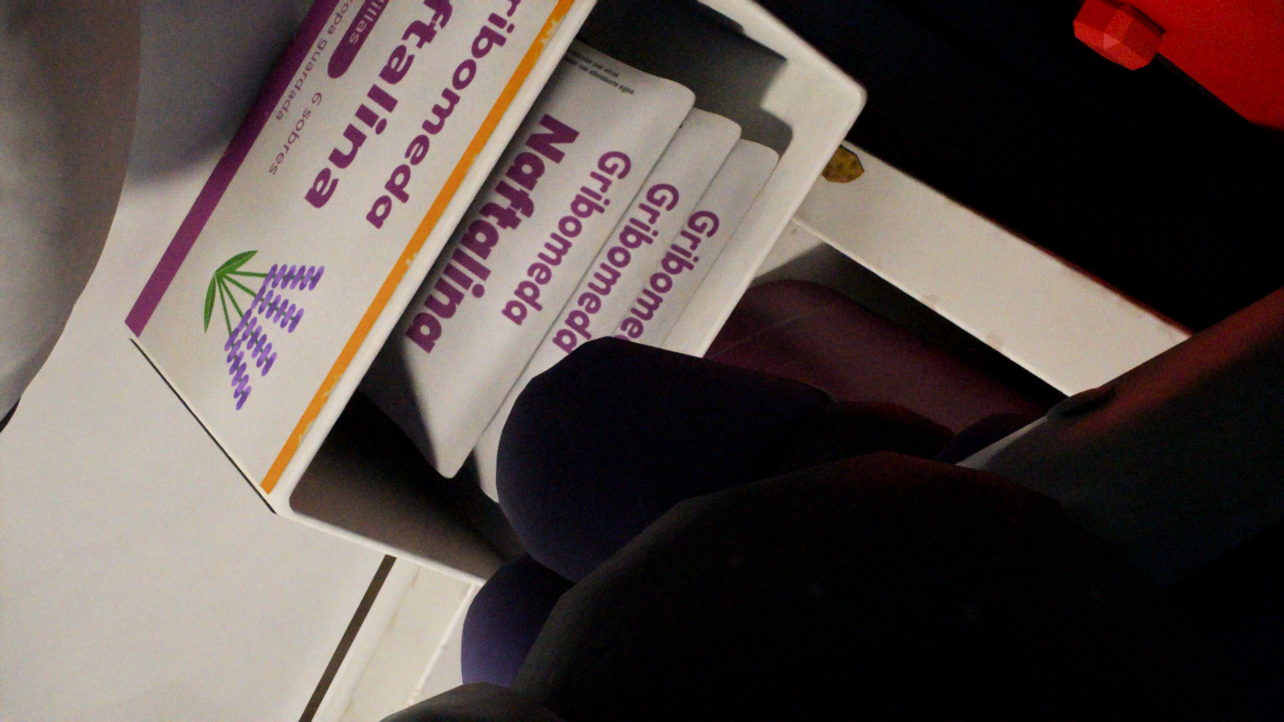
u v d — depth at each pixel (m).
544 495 0.096
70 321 0.315
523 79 0.263
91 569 0.342
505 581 0.110
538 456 0.096
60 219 0.179
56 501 0.331
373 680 0.390
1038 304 0.285
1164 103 0.449
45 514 0.331
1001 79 0.413
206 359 0.296
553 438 0.096
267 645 0.375
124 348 0.323
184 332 0.303
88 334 0.318
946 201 0.303
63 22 0.169
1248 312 0.055
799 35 0.284
